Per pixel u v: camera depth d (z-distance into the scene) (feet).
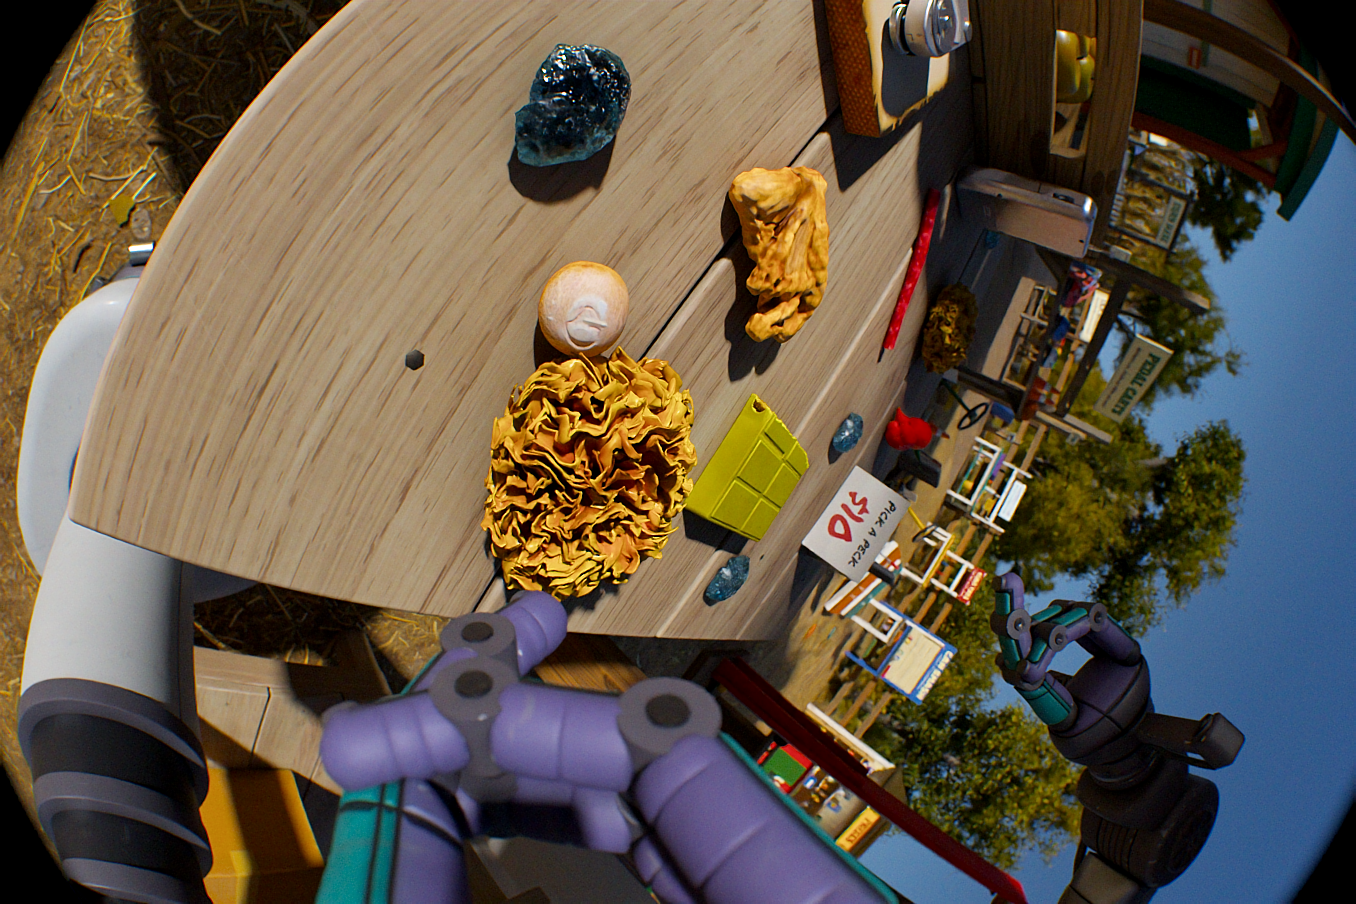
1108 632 0.440
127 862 0.189
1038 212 0.889
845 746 25.201
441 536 0.455
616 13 0.308
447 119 0.276
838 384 0.999
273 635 2.288
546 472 0.398
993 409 26.471
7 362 0.581
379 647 3.001
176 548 0.246
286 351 0.272
